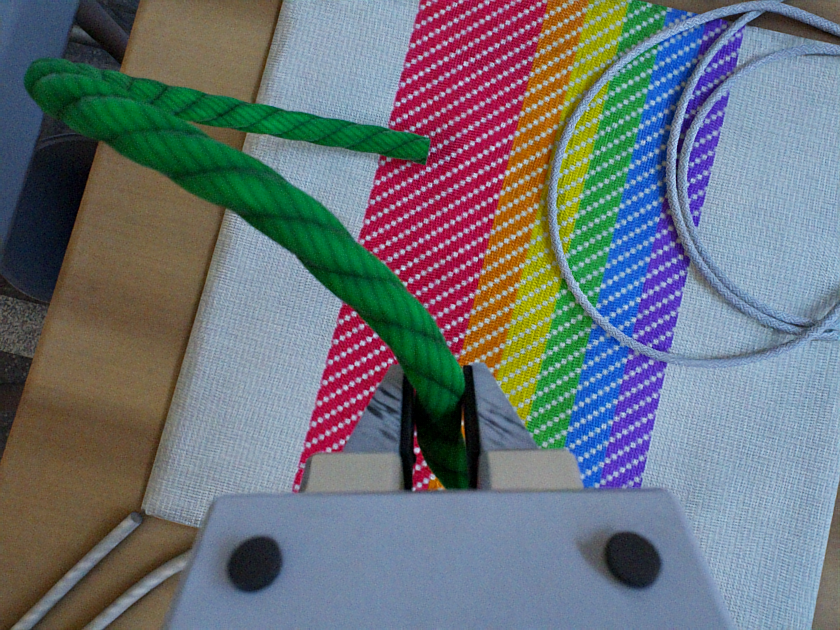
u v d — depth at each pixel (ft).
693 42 0.718
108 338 0.701
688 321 0.696
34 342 3.160
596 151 0.710
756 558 0.673
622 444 0.685
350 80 0.716
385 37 0.720
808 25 0.729
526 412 0.688
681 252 0.702
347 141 0.676
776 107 0.712
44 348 0.702
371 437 0.317
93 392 0.697
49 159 2.443
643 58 0.717
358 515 0.213
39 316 3.170
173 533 0.684
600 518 0.208
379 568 0.195
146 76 0.725
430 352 0.332
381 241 0.703
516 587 0.188
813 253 0.699
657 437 0.685
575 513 0.210
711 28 0.720
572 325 0.696
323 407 0.687
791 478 0.679
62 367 0.699
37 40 0.792
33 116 0.816
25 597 0.679
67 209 2.728
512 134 0.712
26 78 0.345
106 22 1.426
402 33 0.720
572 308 0.698
